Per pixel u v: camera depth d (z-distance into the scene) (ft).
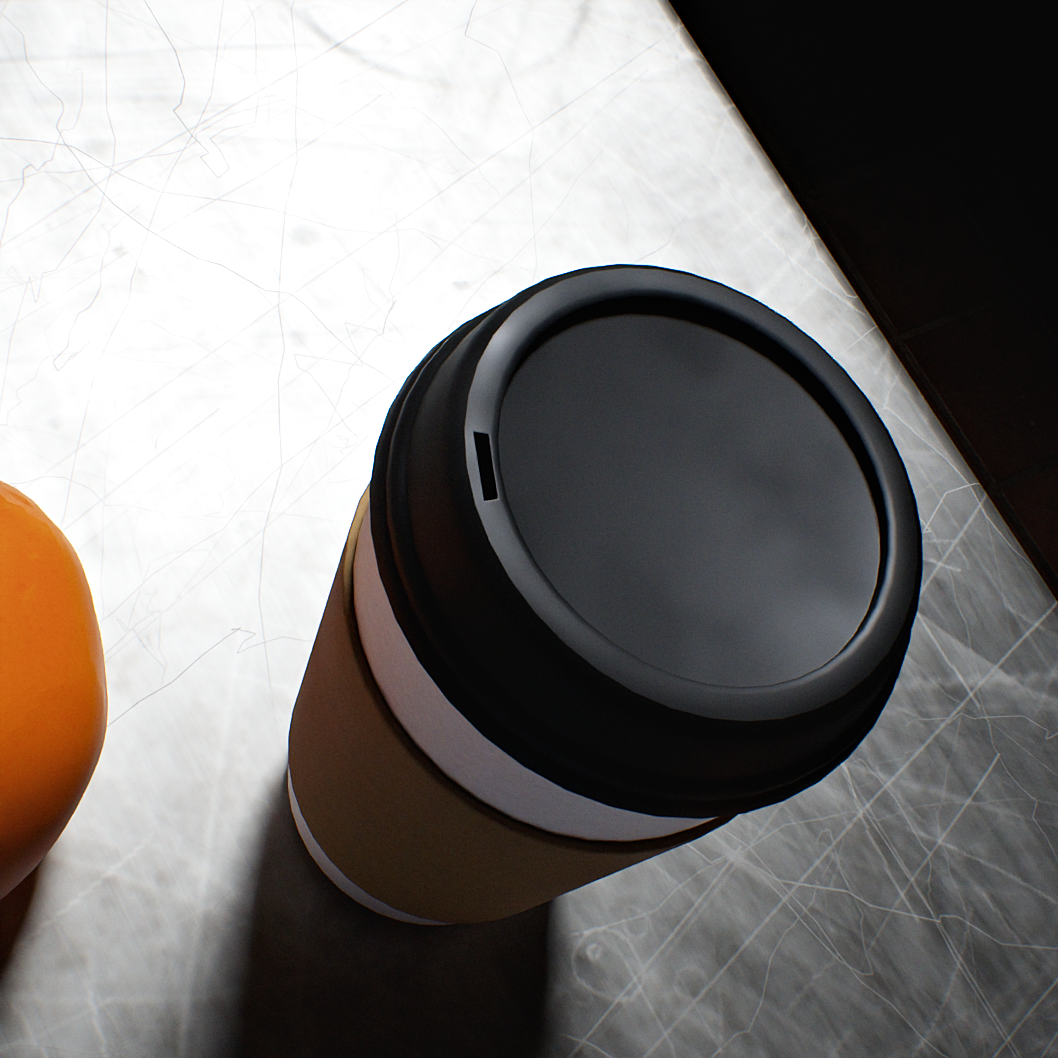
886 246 5.486
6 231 1.007
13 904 0.854
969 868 1.044
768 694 0.623
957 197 5.683
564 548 0.623
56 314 0.995
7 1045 0.827
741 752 0.623
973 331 5.457
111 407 0.982
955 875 1.039
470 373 0.633
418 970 0.906
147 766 0.903
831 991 0.980
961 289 5.516
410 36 1.170
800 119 5.583
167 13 1.110
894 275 5.445
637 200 1.178
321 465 1.011
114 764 0.898
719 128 1.231
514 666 0.612
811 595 0.658
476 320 0.688
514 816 0.690
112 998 0.851
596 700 0.604
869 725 0.679
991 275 5.586
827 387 0.697
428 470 0.629
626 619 0.621
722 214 1.198
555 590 0.606
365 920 0.908
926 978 1.004
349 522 1.002
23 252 1.005
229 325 1.030
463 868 0.759
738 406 0.684
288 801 0.921
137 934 0.867
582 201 1.161
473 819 0.699
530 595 0.601
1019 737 1.097
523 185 1.150
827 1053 0.964
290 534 0.986
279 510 0.990
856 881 1.015
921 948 1.011
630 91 1.217
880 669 0.649
